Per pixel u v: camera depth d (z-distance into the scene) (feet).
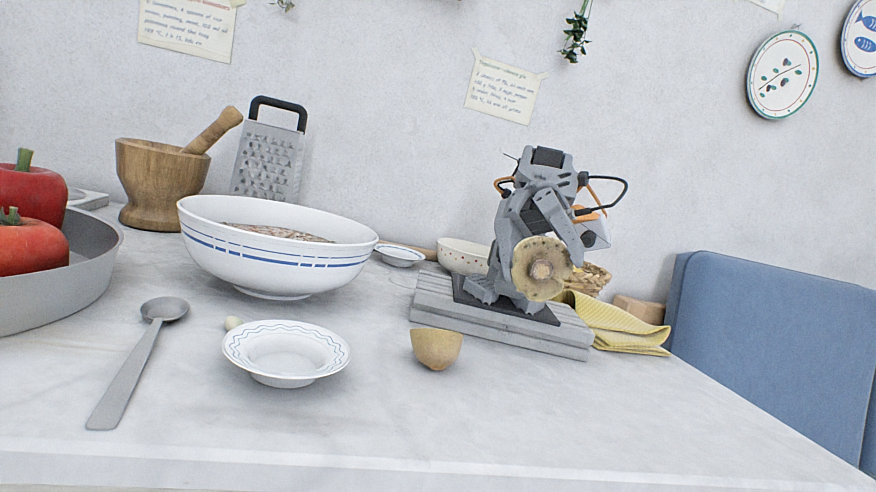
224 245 1.445
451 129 2.966
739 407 1.736
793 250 3.849
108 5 2.408
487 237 3.198
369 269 2.461
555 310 2.014
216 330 1.349
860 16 3.426
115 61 2.472
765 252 3.787
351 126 2.823
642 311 3.330
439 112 2.923
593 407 1.437
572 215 1.330
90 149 2.541
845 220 3.901
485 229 3.181
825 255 3.943
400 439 1.038
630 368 1.881
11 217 1.209
